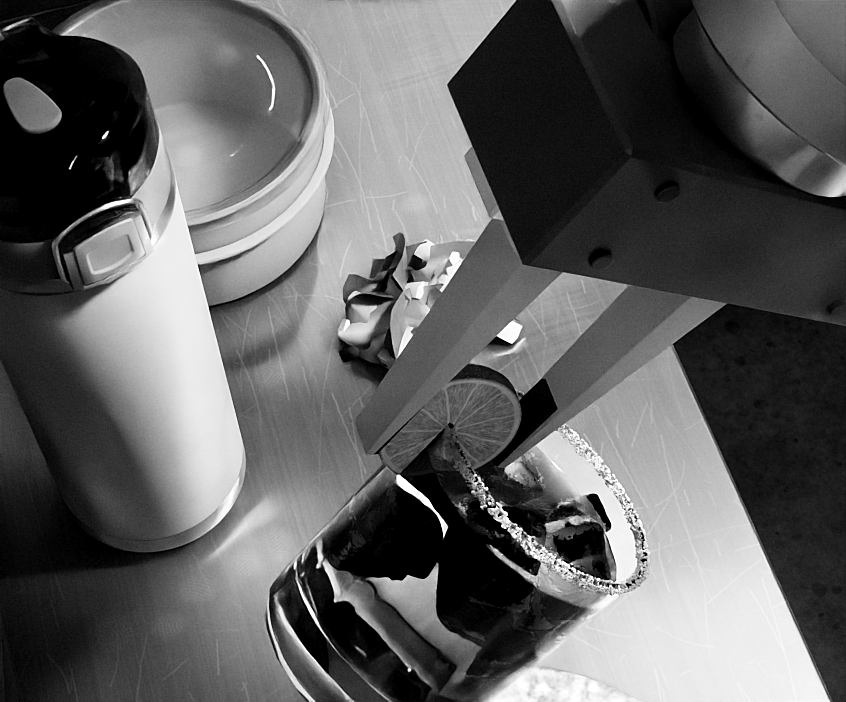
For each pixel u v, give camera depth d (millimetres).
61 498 790
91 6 999
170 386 672
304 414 807
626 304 535
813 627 1679
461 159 883
